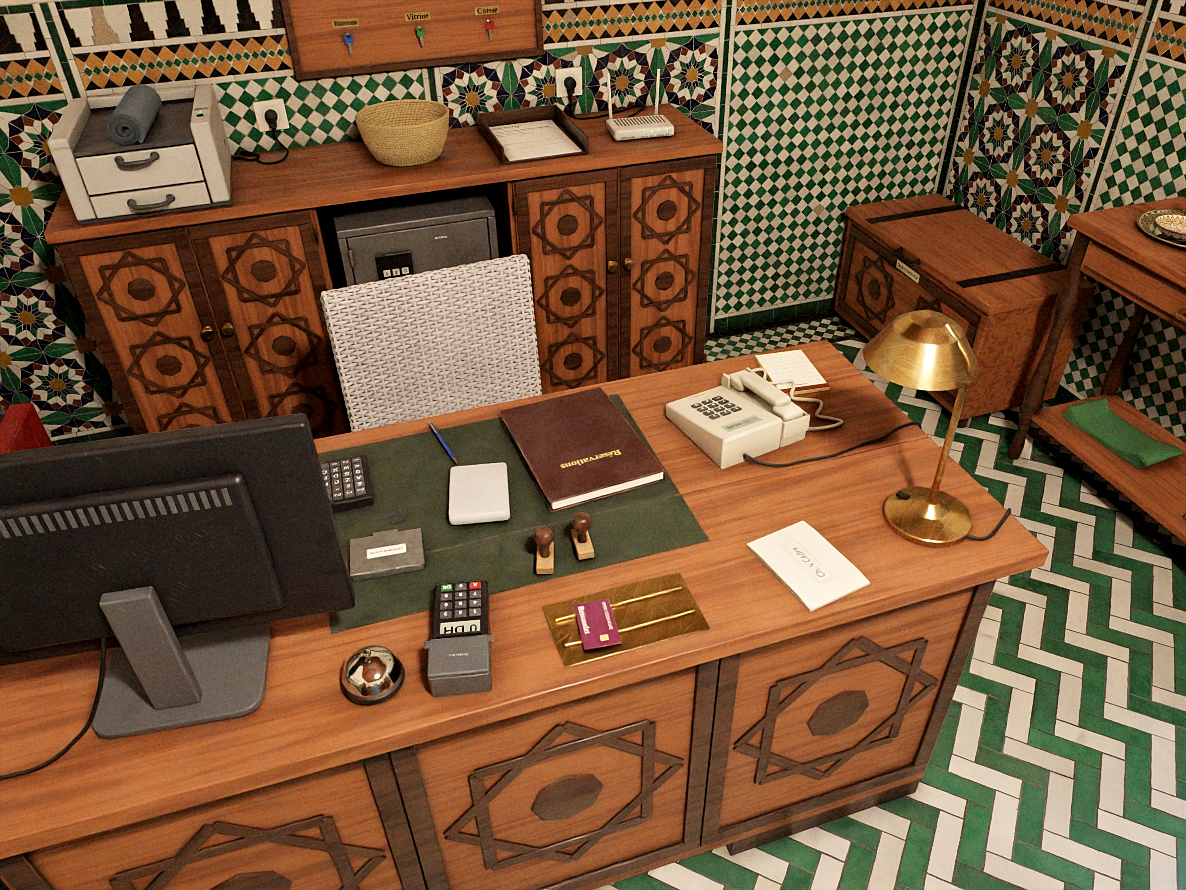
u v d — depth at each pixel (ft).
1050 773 6.254
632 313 9.158
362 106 8.402
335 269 9.200
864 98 10.036
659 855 5.425
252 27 7.733
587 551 4.510
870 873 5.711
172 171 6.974
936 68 10.102
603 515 4.816
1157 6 7.812
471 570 4.499
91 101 7.481
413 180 7.661
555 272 8.598
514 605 4.308
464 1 8.105
